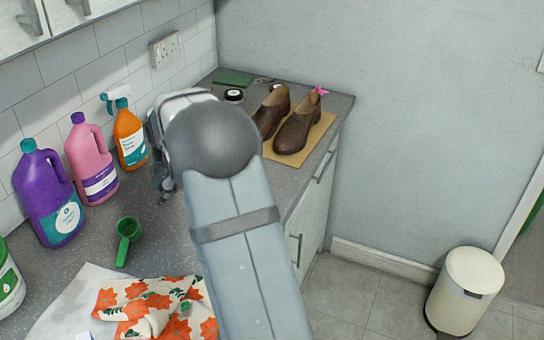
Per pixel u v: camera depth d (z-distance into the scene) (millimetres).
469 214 1621
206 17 1540
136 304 758
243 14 1541
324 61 1516
